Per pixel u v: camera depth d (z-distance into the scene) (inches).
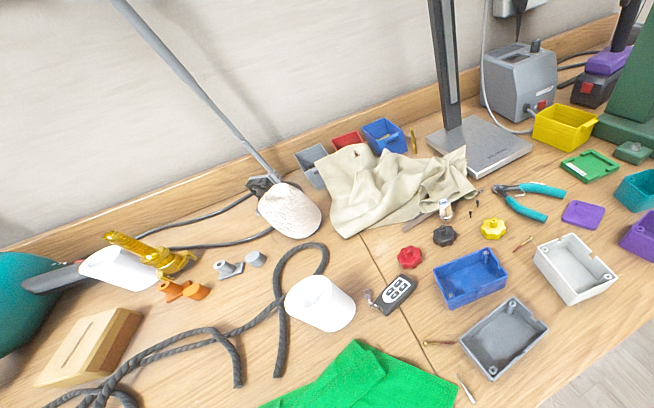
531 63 15.73
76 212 14.50
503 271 9.73
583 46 24.03
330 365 8.99
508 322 9.45
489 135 16.43
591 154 14.52
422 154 17.38
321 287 9.17
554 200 13.02
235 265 13.18
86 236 14.95
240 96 14.60
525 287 10.31
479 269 11.03
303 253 13.25
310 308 8.70
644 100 13.25
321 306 8.70
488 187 14.35
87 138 12.76
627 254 10.57
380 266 12.01
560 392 38.98
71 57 10.93
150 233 16.08
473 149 15.71
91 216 14.56
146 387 10.00
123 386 10.16
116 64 11.64
